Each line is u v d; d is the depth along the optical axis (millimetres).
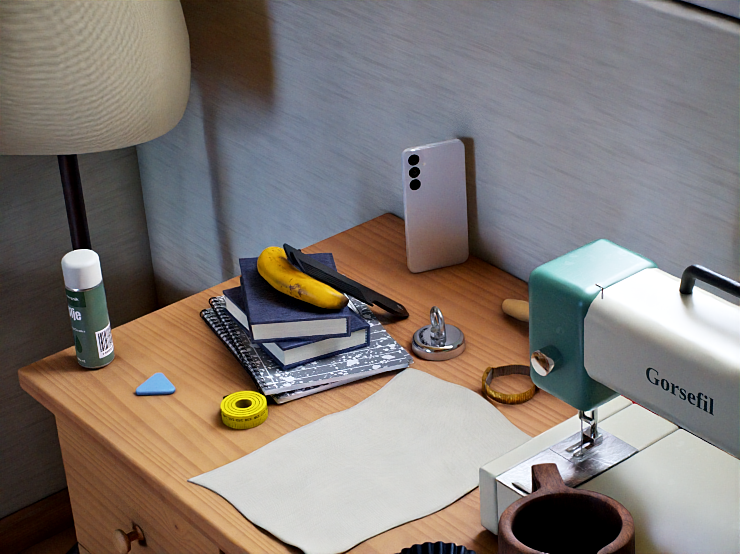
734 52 1663
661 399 1437
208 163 2577
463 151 2029
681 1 1718
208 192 2609
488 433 1779
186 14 2471
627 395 1475
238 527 1668
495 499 1600
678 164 1779
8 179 2619
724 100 1696
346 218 2325
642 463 1593
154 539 1872
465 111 2032
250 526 1668
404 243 2154
